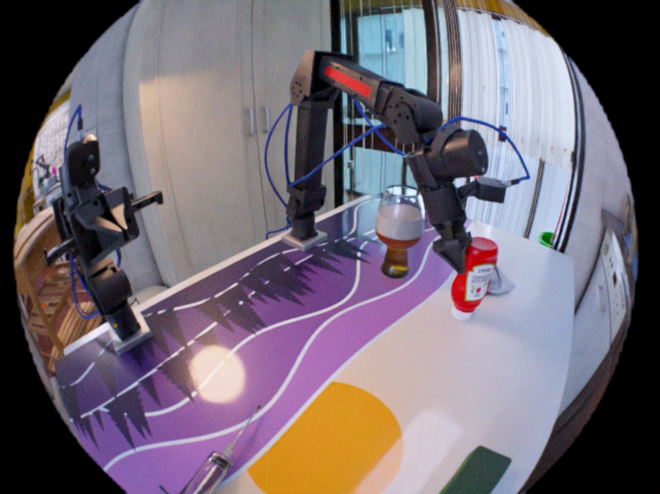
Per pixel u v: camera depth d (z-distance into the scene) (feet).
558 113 4.566
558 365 1.144
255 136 3.433
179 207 3.006
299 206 2.172
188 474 0.800
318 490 0.808
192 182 3.025
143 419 1.000
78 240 0.667
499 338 1.426
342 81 1.392
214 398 1.181
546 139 5.187
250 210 3.804
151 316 1.657
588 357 1.633
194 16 2.058
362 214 2.960
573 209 2.795
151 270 4.238
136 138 2.632
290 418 1.113
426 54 3.431
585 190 2.369
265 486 0.813
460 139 1.011
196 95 2.626
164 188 2.782
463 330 1.519
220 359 1.397
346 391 1.237
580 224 2.588
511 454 0.786
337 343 1.504
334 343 1.505
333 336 1.549
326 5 3.223
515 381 1.146
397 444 0.976
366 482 0.832
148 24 1.683
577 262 2.771
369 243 2.433
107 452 0.719
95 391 1.051
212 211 3.366
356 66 1.368
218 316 1.689
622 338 0.825
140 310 1.715
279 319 1.673
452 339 1.470
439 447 0.930
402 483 0.808
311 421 1.101
